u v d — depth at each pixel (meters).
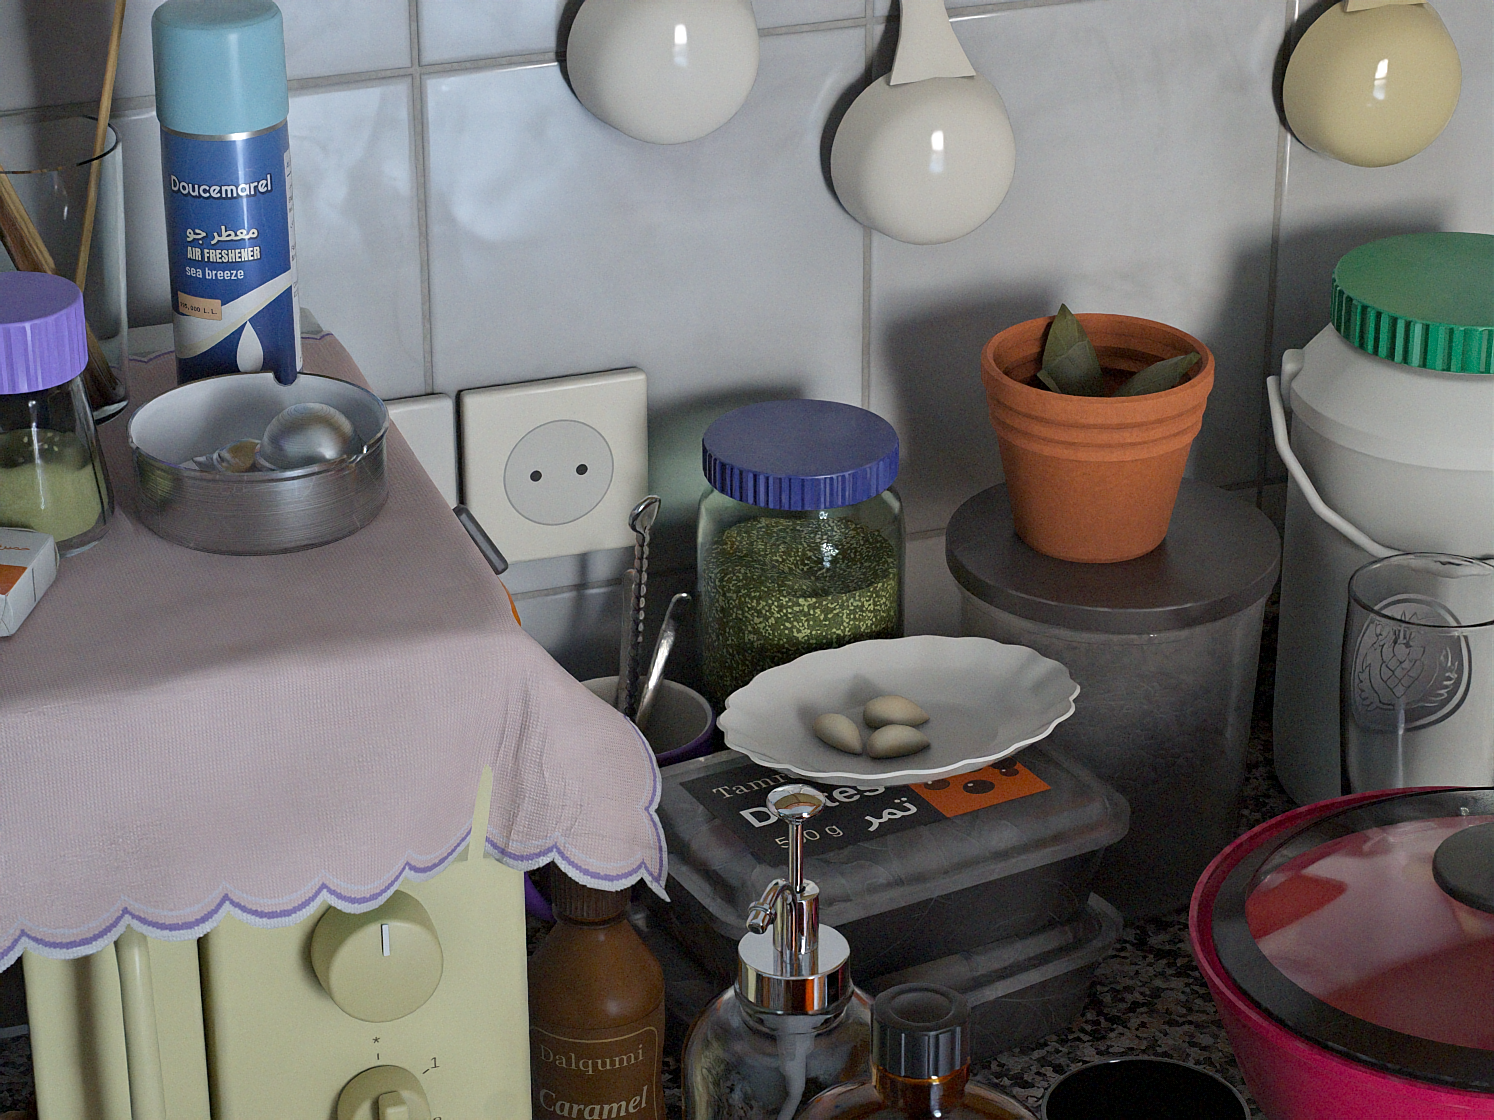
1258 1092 1.431
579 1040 1.409
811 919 1.313
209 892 1.248
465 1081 1.350
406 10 1.557
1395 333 1.619
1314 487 1.665
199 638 1.273
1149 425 1.571
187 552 1.333
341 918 1.293
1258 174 1.724
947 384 1.716
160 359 1.494
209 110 1.379
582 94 1.581
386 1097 1.318
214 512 1.322
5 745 1.230
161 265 1.567
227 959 1.297
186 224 1.403
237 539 1.325
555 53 1.588
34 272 1.332
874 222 1.634
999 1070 1.549
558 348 1.643
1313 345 1.681
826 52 1.627
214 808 1.257
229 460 1.363
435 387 1.632
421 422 1.625
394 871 1.280
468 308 1.621
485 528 1.656
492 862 1.316
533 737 1.291
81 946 1.232
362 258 1.596
